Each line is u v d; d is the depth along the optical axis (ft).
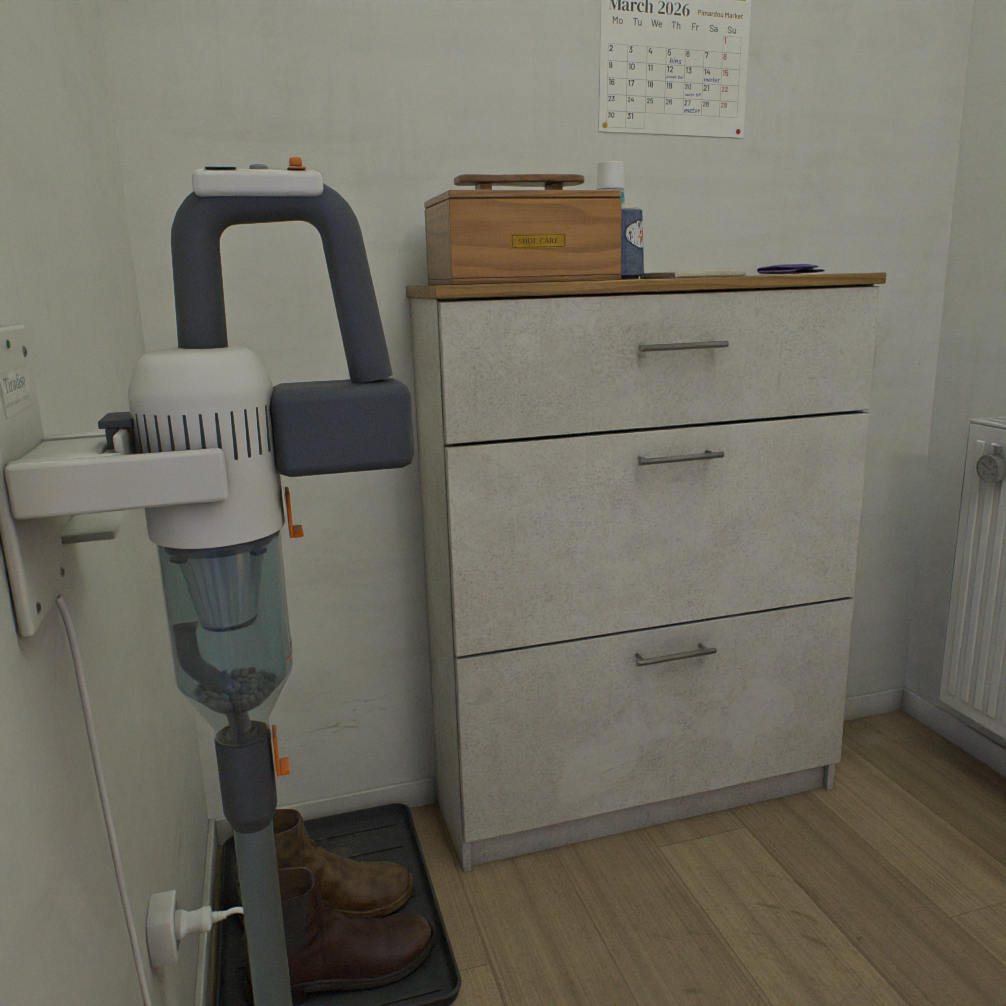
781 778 5.610
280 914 2.429
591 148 4.982
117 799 2.750
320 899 4.106
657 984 4.183
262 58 4.379
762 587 5.079
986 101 5.456
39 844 1.902
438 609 4.953
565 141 4.929
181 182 4.406
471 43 4.654
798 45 5.200
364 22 4.476
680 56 4.999
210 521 1.970
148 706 3.516
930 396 6.118
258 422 1.998
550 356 4.348
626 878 4.927
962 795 5.611
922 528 6.359
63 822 2.109
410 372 4.987
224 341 2.017
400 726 5.517
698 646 5.046
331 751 5.418
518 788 4.916
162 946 3.008
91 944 2.255
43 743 2.009
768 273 5.297
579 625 4.775
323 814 5.464
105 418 1.976
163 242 4.448
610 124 4.975
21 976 1.703
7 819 1.714
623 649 4.898
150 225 4.412
